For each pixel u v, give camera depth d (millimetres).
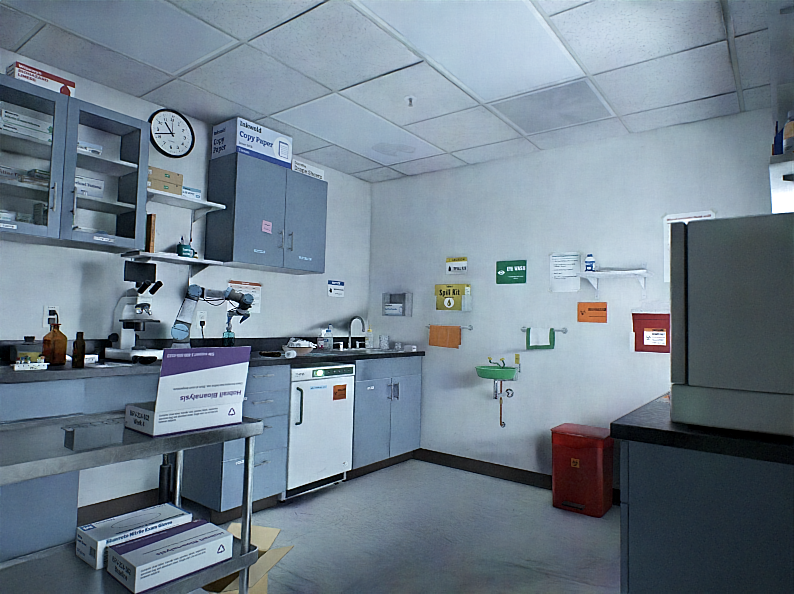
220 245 3235
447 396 4092
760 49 2309
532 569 2373
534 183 3749
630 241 3320
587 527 2888
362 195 4619
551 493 3460
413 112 3099
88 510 2762
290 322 3923
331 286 4282
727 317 1150
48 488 2073
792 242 1087
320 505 3122
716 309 1164
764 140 2914
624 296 3323
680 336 1205
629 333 3291
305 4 2066
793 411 1069
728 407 1139
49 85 2441
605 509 3100
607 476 3132
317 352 3710
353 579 2238
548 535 2763
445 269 4176
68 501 2131
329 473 3354
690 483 1149
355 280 4529
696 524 1137
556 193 3643
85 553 1236
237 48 2417
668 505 1173
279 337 3803
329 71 2616
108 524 1299
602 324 3396
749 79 2586
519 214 3807
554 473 3198
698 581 1128
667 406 1548
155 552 1161
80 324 2746
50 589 1107
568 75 2600
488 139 3520
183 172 3232
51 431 1201
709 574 1117
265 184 3354
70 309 2708
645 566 1194
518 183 3827
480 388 3918
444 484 3593
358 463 3590
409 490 3445
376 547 2561
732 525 1097
